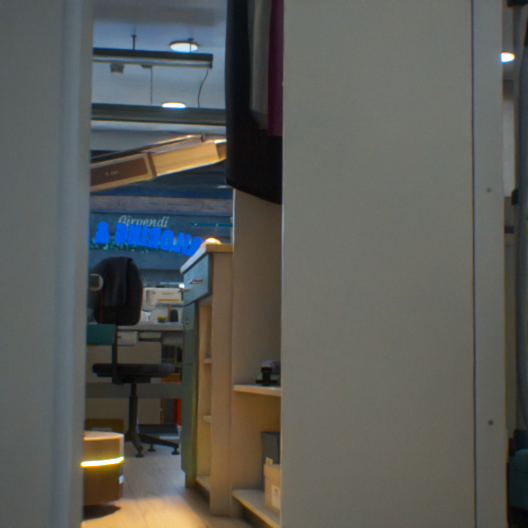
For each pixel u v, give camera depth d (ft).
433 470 9.326
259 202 12.372
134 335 22.345
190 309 14.232
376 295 9.373
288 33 9.440
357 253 9.377
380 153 9.481
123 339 22.304
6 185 2.189
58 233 3.007
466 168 9.592
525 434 10.190
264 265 12.322
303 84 9.424
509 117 29.481
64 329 2.990
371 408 9.286
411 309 9.411
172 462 19.212
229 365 12.327
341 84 9.477
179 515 12.164
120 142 36.442
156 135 36.649
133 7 24.068
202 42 26.588
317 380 9.233
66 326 2.991
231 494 12.057
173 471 17.491
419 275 9.447
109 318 20.469
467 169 9.593
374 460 9.254
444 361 9.419
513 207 11.422
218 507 12.180
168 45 26.813
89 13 3.288
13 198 2.273
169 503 13.258
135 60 28.184
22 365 2.421
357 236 9.389
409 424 9.326
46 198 2.762
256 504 10.720
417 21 9.632
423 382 9.375
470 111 9.641
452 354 9.435
